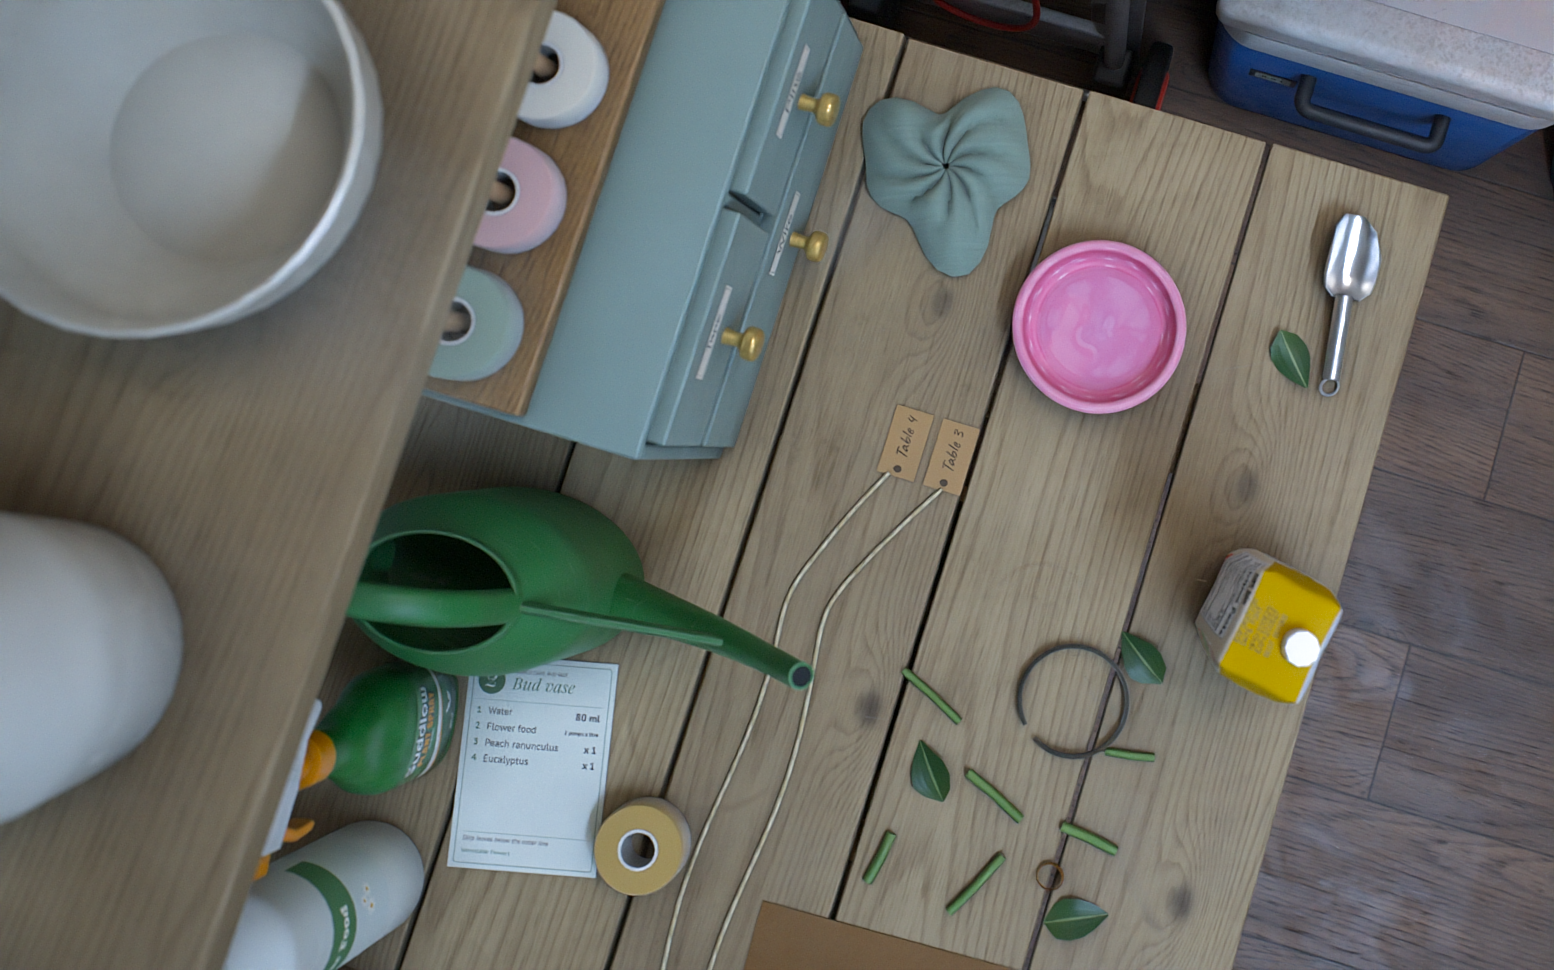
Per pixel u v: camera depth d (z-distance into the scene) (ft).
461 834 3.590
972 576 3.659
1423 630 6.105
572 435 3.004
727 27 3.086
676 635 3.171
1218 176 3.757
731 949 3.573
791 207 3.490
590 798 3.600
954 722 3.615
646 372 3.016
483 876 3.587
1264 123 6.306
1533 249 6.258
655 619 3.347
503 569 3.129
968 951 3.574
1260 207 3.750
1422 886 6.008
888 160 3.692
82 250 2.184
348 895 3.234
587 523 3.498
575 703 3.621
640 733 3.621
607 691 3.624
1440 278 6.245
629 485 3.678
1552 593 6.122
